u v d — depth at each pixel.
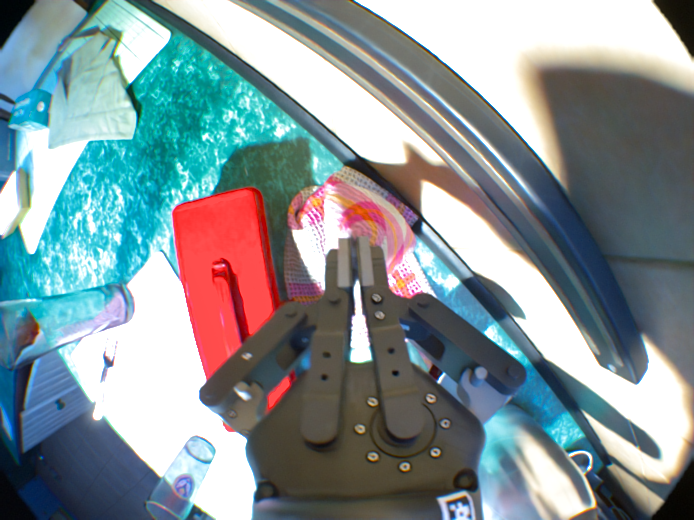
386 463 0.082
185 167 0.342
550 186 0.093
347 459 0.084
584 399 0.274
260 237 0.278
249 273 0.280
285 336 0.121
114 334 0.354
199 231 0.277
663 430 0.096
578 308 0.118
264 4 0.111
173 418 0.357
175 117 0.339
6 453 0.722
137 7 0.330
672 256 0.054
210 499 0.368
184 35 0.332
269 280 0.283
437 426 0.089
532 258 0.127
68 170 0.345
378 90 0.121
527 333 0.316
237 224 0.278
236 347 0.273
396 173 0.268
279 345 0.120
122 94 0.329
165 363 0.353
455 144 0.111
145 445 0.363
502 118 0.095
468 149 0.103
